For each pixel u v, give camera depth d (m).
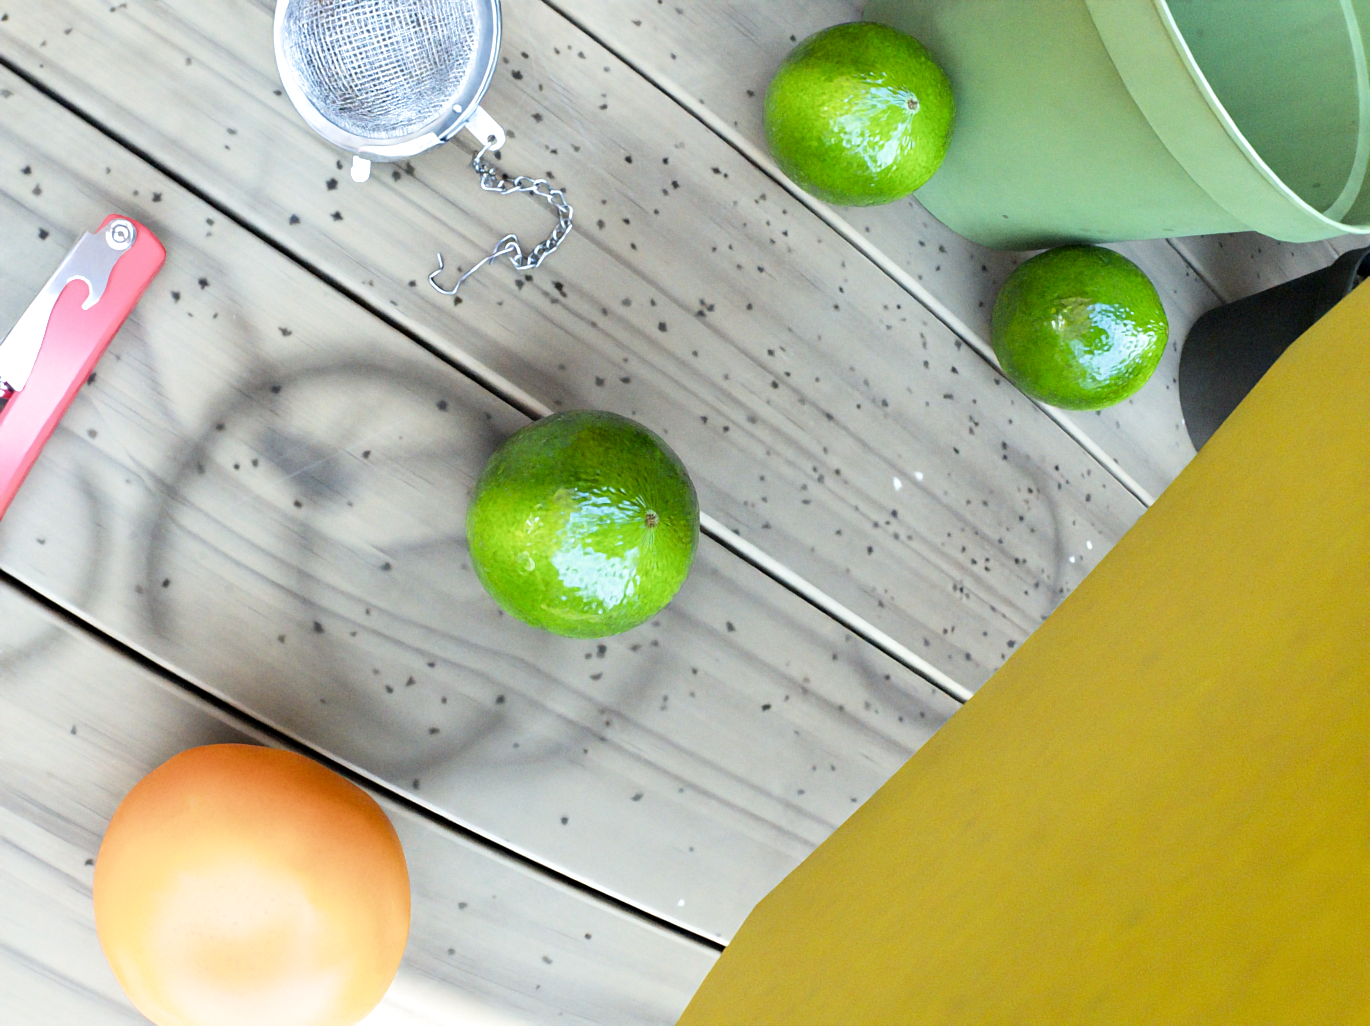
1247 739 0.060
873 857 0.111
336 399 0.259
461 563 0.273
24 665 0.222
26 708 0.222
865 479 0.330
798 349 0.320
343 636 0.258
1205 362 0.389
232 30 0.247
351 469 0.261
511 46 0.282
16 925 0.217
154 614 0.237
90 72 0.231
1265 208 0.245
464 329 0.274
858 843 0.123
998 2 0.264
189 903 0.196
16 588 0.224
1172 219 0.280
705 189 0.308
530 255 0.279
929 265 0.345
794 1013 0.085
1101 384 0.315
